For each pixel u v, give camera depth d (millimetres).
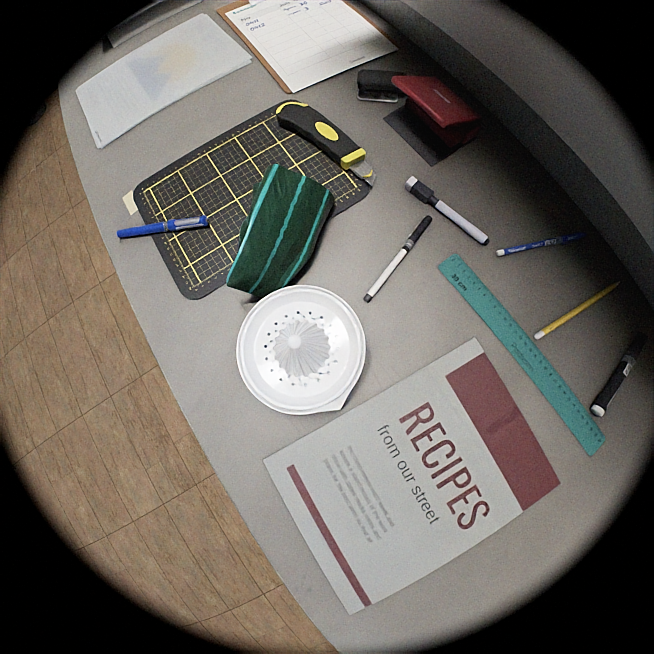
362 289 397
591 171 340
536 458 342
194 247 413
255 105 470
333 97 469
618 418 350
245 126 456
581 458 341
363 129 453
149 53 510
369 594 314
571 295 388
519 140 446
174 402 1243
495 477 339
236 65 491
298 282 401
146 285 406
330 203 392
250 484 348
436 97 386
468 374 367
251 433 361
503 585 311
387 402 363
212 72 487
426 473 343
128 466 1186
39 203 1492
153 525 1132
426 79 407
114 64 510
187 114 471
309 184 369
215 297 399
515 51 327
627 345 370
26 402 1251
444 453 348
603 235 406
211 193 431
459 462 345
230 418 365
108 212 434
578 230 409
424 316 387
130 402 1246
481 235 396
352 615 310
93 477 1176
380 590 315
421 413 359
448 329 382
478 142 444
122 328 1319
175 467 1185
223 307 396
